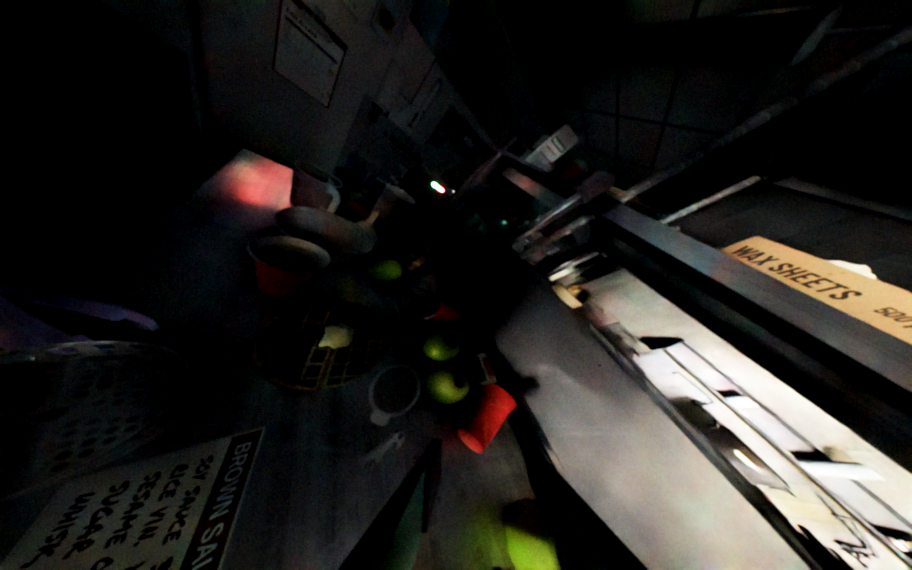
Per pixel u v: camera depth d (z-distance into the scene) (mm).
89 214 751
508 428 364
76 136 837
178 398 109
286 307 264
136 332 170
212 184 330
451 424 296
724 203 1160
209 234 268
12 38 619
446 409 309
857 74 268
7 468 84
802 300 217
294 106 948
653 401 264
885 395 240
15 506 104
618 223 354
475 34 2161
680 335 1858
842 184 392
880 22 764
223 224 291
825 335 204
